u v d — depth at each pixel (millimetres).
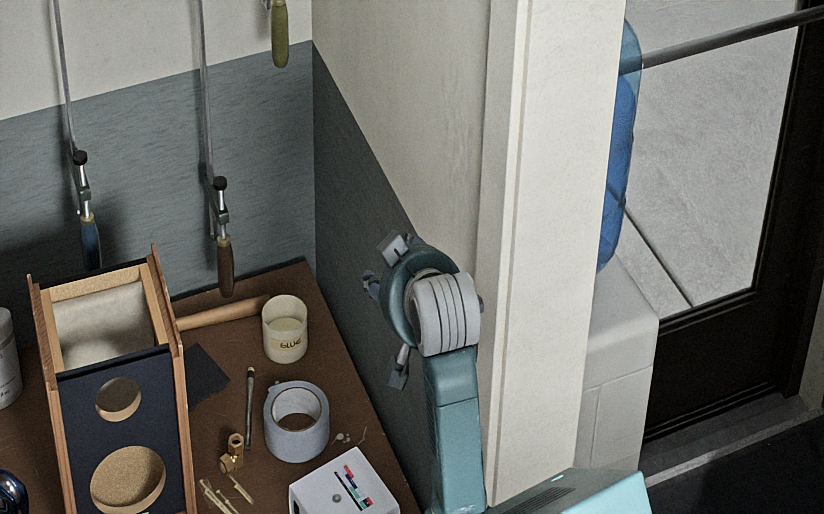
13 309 2376
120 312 2089
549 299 1770
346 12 2159
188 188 2410
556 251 1733
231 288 2347
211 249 2496
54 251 2354
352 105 2218
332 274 2518
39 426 2261
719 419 3544
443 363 1567
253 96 2374
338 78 2263
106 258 2407
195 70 2300
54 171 2278
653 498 3362
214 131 2375
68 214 2330
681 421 3536
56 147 2258
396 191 2087
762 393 3610
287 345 2353
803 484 3403
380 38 2029
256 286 2505
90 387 1944
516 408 1847
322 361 2382
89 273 2072
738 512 3338
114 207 2363
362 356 2429
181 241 2459
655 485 3393
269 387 2337
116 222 2380
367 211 2245
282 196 2506
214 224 2358
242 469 2214
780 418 3557
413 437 2233
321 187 2481
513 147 1628
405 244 1662
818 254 3356
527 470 1922
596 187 1707
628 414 2383
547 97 1601
